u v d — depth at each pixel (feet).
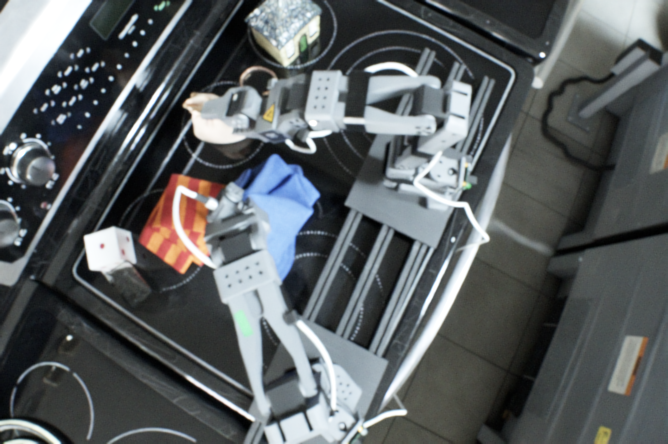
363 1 2.319
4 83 1.308
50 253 1.985
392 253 2.071
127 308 2.015
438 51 2.266
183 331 1.999
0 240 1.450
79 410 1.924
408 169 1.624
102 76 1.683
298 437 1.044
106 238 1.907
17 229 1.506
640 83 4.540
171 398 1.938
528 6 2.328
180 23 2.109
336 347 1.902
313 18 2.065
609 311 3.340
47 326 1.994
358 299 1.964
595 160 5.308
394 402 4.778
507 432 4.425
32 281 2.015
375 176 2.044
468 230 5.134
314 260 2.063
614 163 4.910
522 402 4.314
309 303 1.955
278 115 1.401
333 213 2.104
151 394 1.945
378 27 2.289
